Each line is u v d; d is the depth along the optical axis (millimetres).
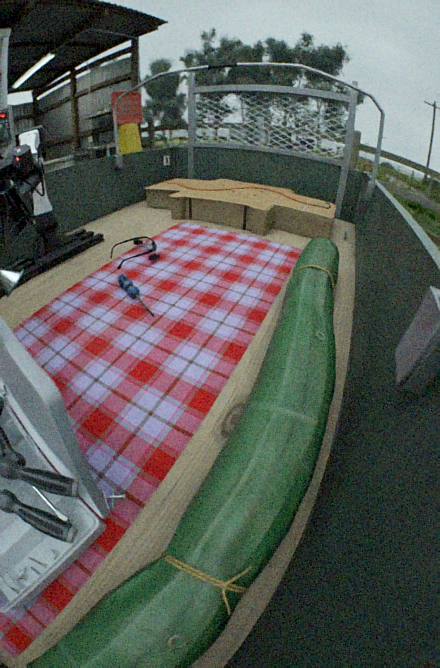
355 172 1063
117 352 508
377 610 56
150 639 102
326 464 341
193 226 1044
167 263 789
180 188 1188
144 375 467
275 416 288
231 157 1356
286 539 256
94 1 768
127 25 1409
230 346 525
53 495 286
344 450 291
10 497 201
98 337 540
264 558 187
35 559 200
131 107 1306
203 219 1088
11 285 391
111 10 984
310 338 377
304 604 128
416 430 140
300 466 248
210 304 630
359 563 110
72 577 199
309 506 289
